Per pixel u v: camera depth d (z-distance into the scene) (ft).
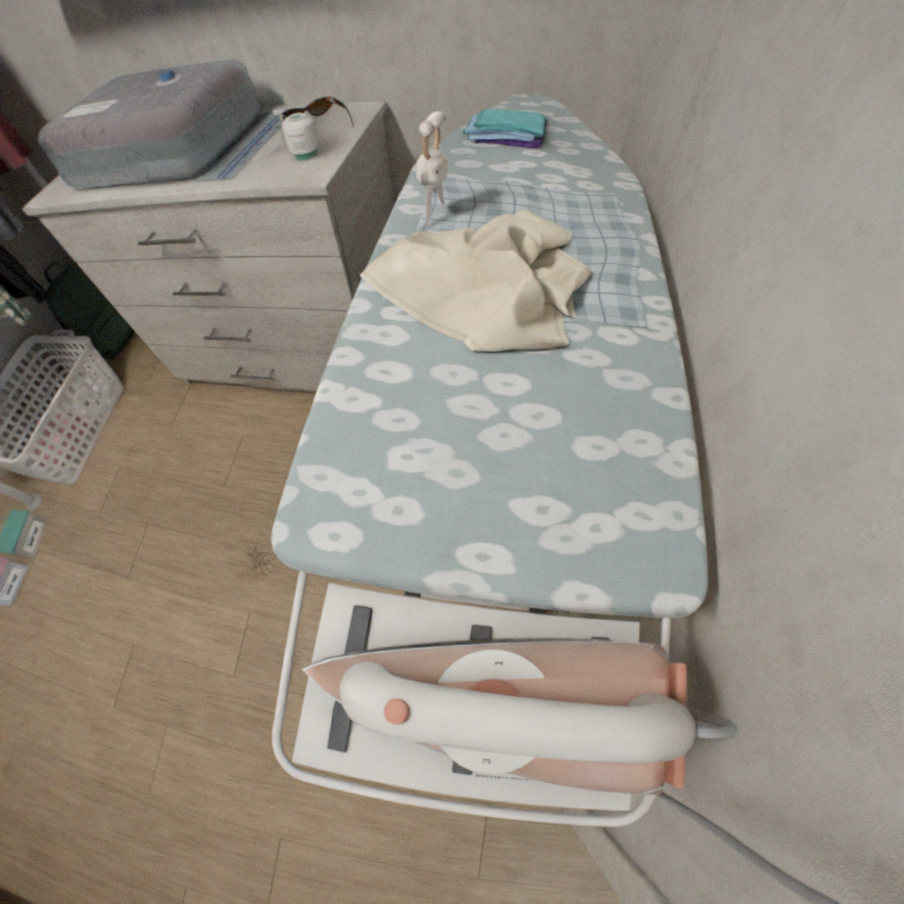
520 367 1.423
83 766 2.948
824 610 0.818
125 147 2.265
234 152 2.666
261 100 3.076
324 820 2.898
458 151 2.163
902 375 0.685
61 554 3.889
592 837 1.775
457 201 1.898
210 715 3.252
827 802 0.674
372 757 0.946
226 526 4.104
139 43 2.620
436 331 1.497
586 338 1.488
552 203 1.900
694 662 1.353
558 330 1.482
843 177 0.840
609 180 2.035
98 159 2.337
